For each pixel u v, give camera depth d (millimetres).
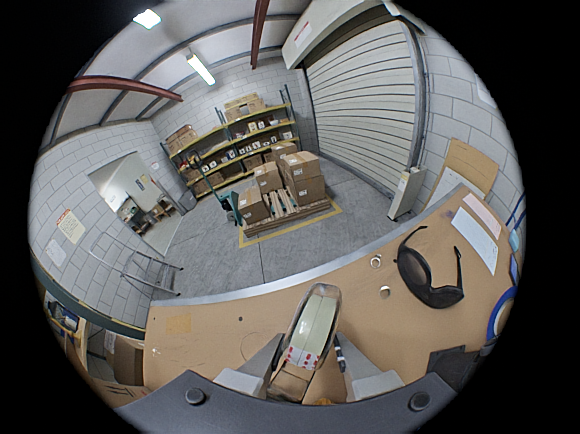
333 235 1289
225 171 3476
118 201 2724
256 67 1687
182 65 797
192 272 1462
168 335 174
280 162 1720
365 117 1149
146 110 1289
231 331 178
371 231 1158
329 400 60
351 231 1247
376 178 1497
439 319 68
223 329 182
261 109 2173
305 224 1513
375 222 1212
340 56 731
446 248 130
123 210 3030
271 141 2828
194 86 1654
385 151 1130
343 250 1132
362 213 1360
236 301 222
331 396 67
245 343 158
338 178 2031
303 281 219
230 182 3423
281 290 218
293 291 211
